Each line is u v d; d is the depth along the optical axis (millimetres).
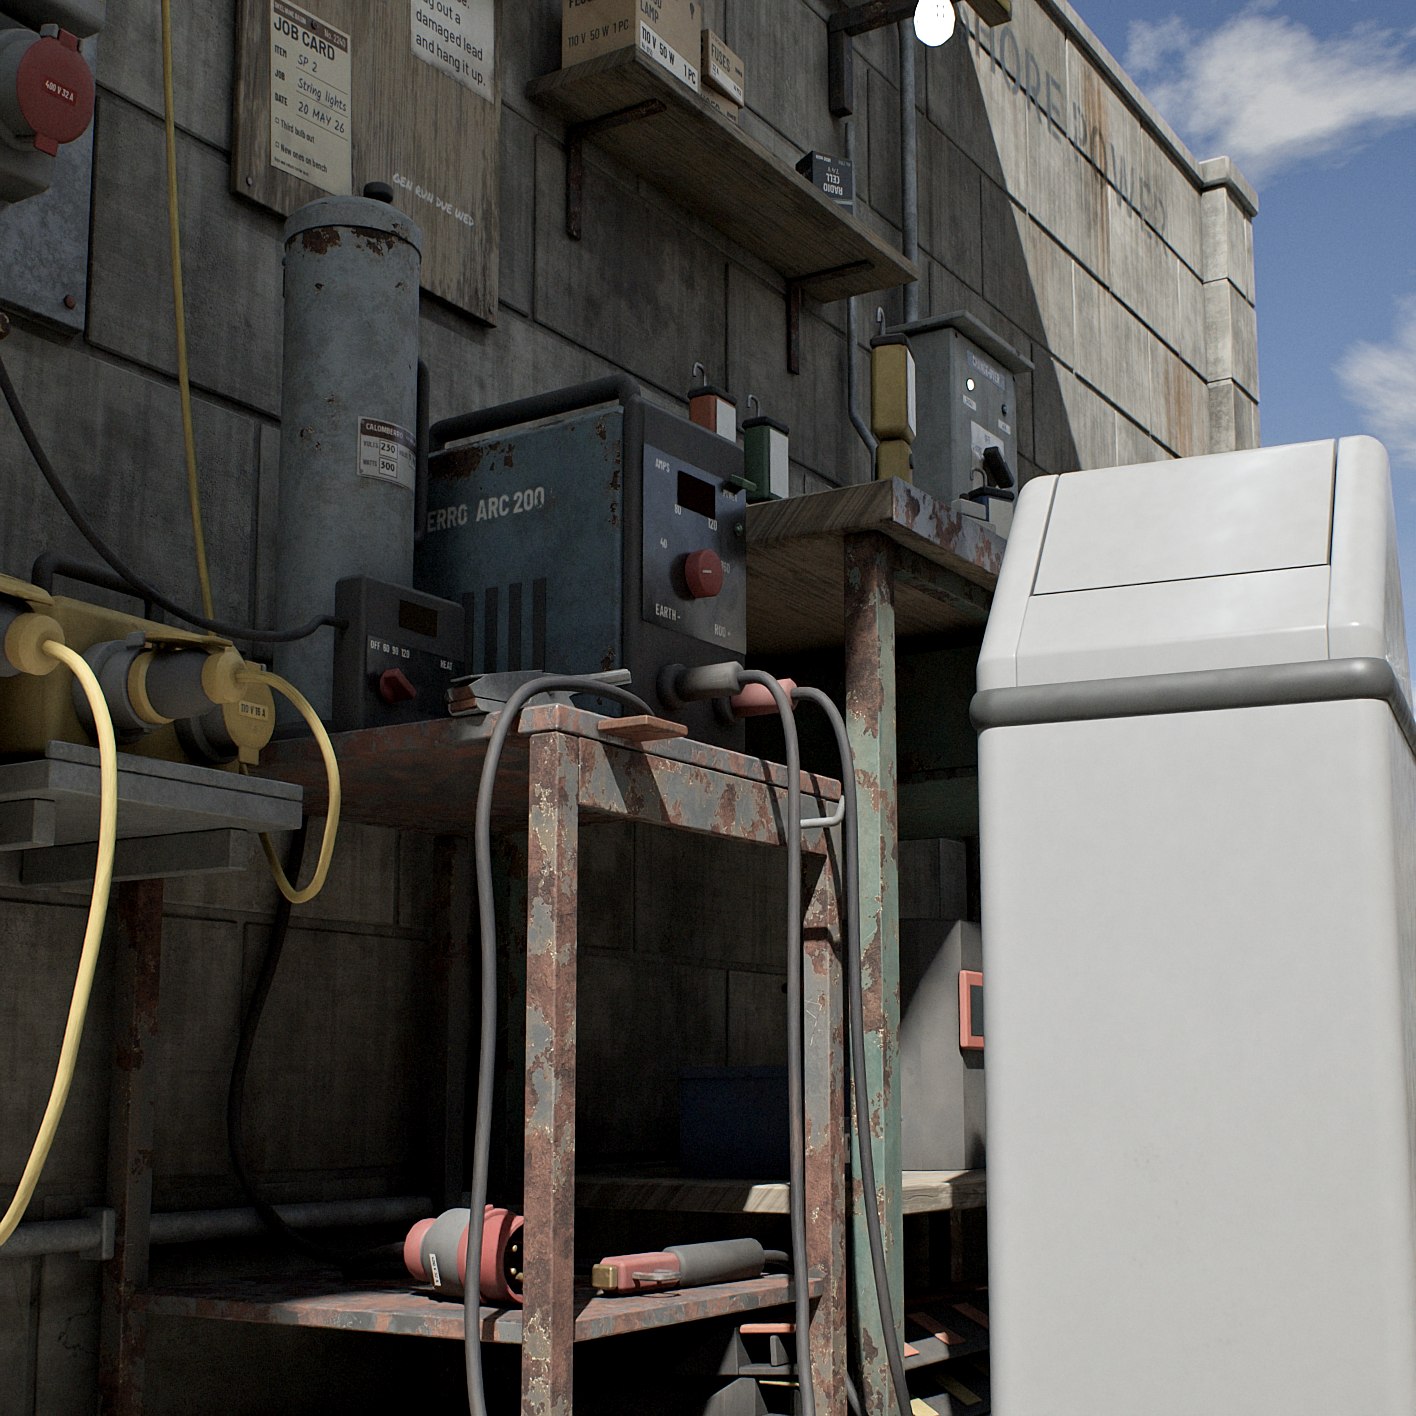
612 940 2434
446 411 2235
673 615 1794
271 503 1983
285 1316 1596
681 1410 2120
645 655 1753
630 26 2359
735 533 1893
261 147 1989
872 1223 1695
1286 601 1638
